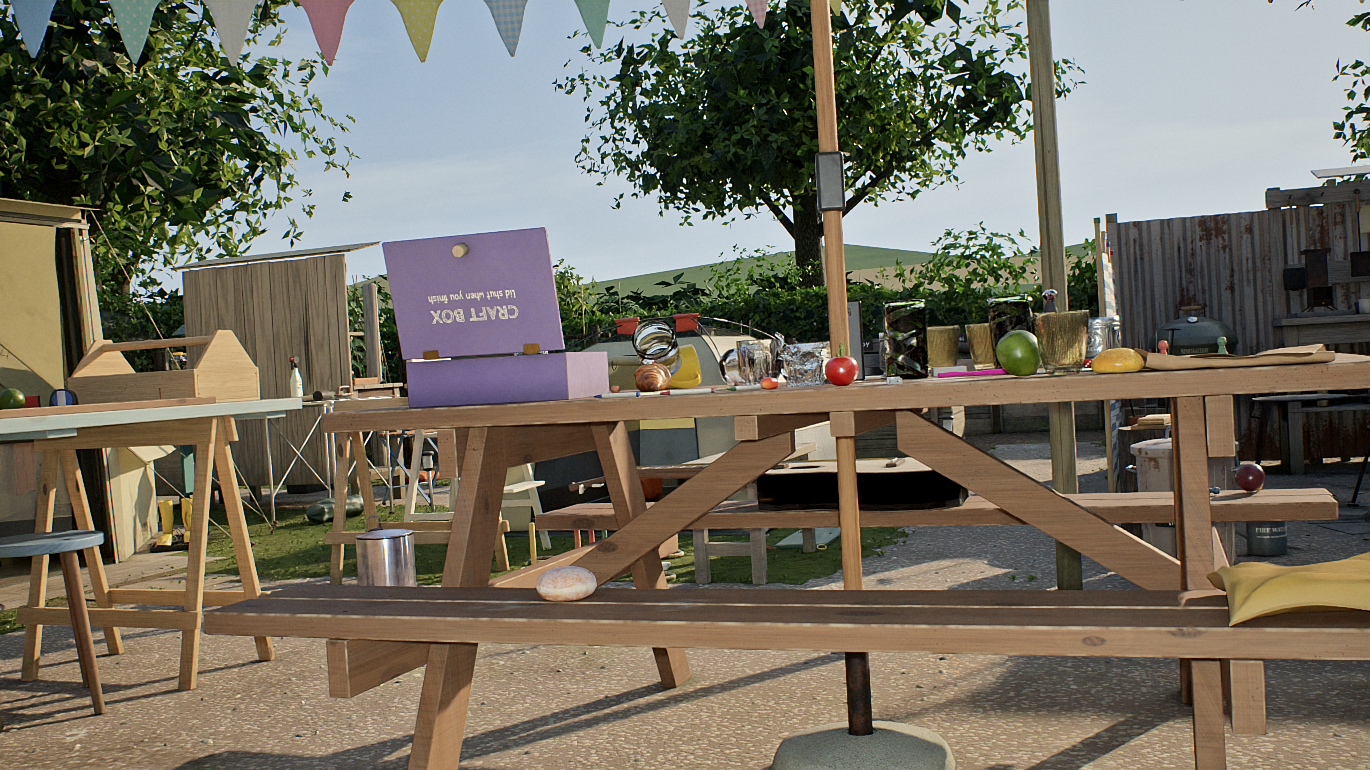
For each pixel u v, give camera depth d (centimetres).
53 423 292.1
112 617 345.5
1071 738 250.8
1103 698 277.5
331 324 802.6
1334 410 673.4
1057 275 392.5
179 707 316.2
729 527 295.4
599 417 214.9
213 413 343.5
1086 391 187.7
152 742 285.2
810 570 469.8
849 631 165.0
